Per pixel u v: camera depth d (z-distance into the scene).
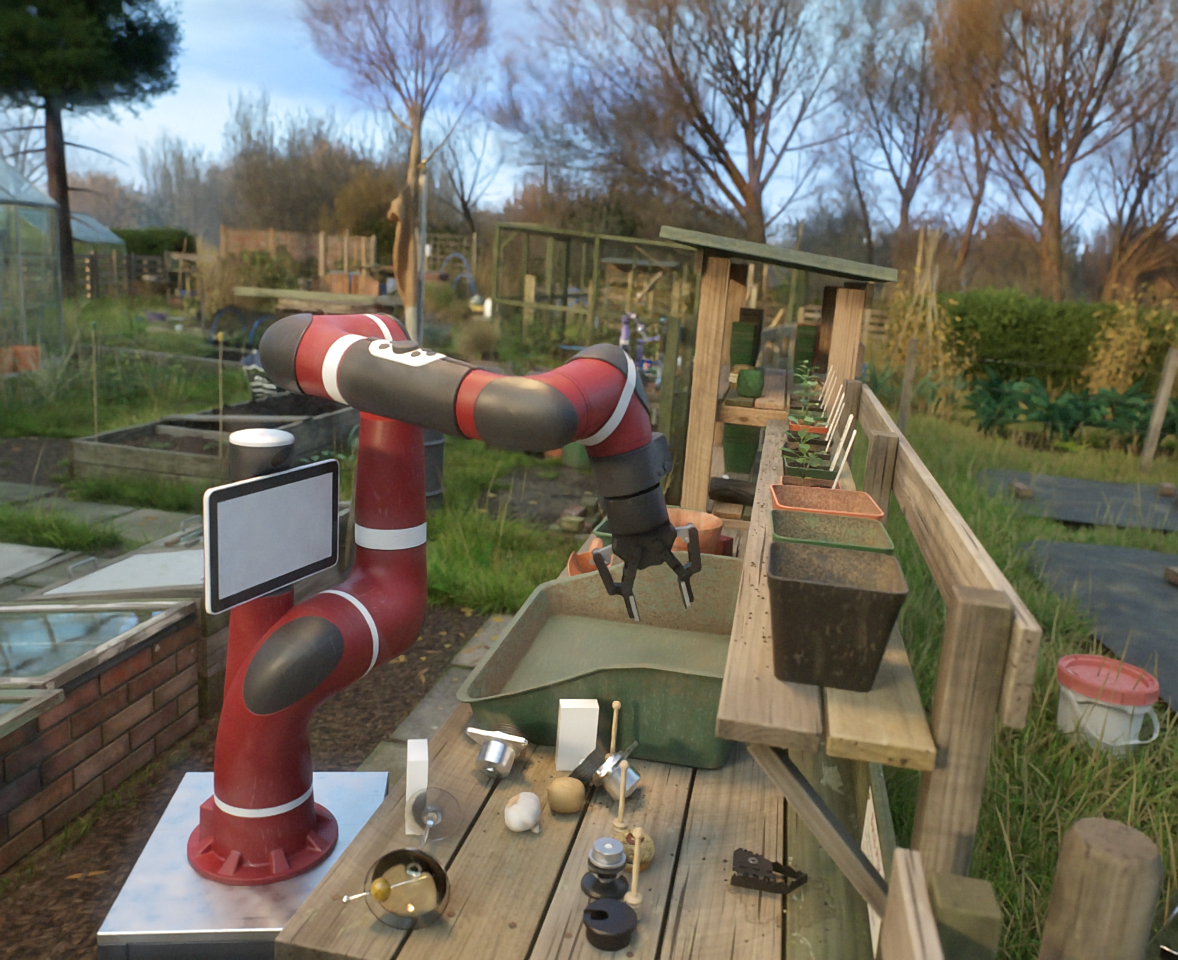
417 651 3.816
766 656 0.995
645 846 1.162
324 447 6.909
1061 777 3.077
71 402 7.839
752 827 1.272
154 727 2.878
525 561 4.871
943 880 0.722
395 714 3.285
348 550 3.994
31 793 2.406
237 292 14.648
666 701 1.378
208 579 1.183
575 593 1.966
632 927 1.025
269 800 1.323
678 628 1.930
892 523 6.259
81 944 2.131
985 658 0.814
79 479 5.944
